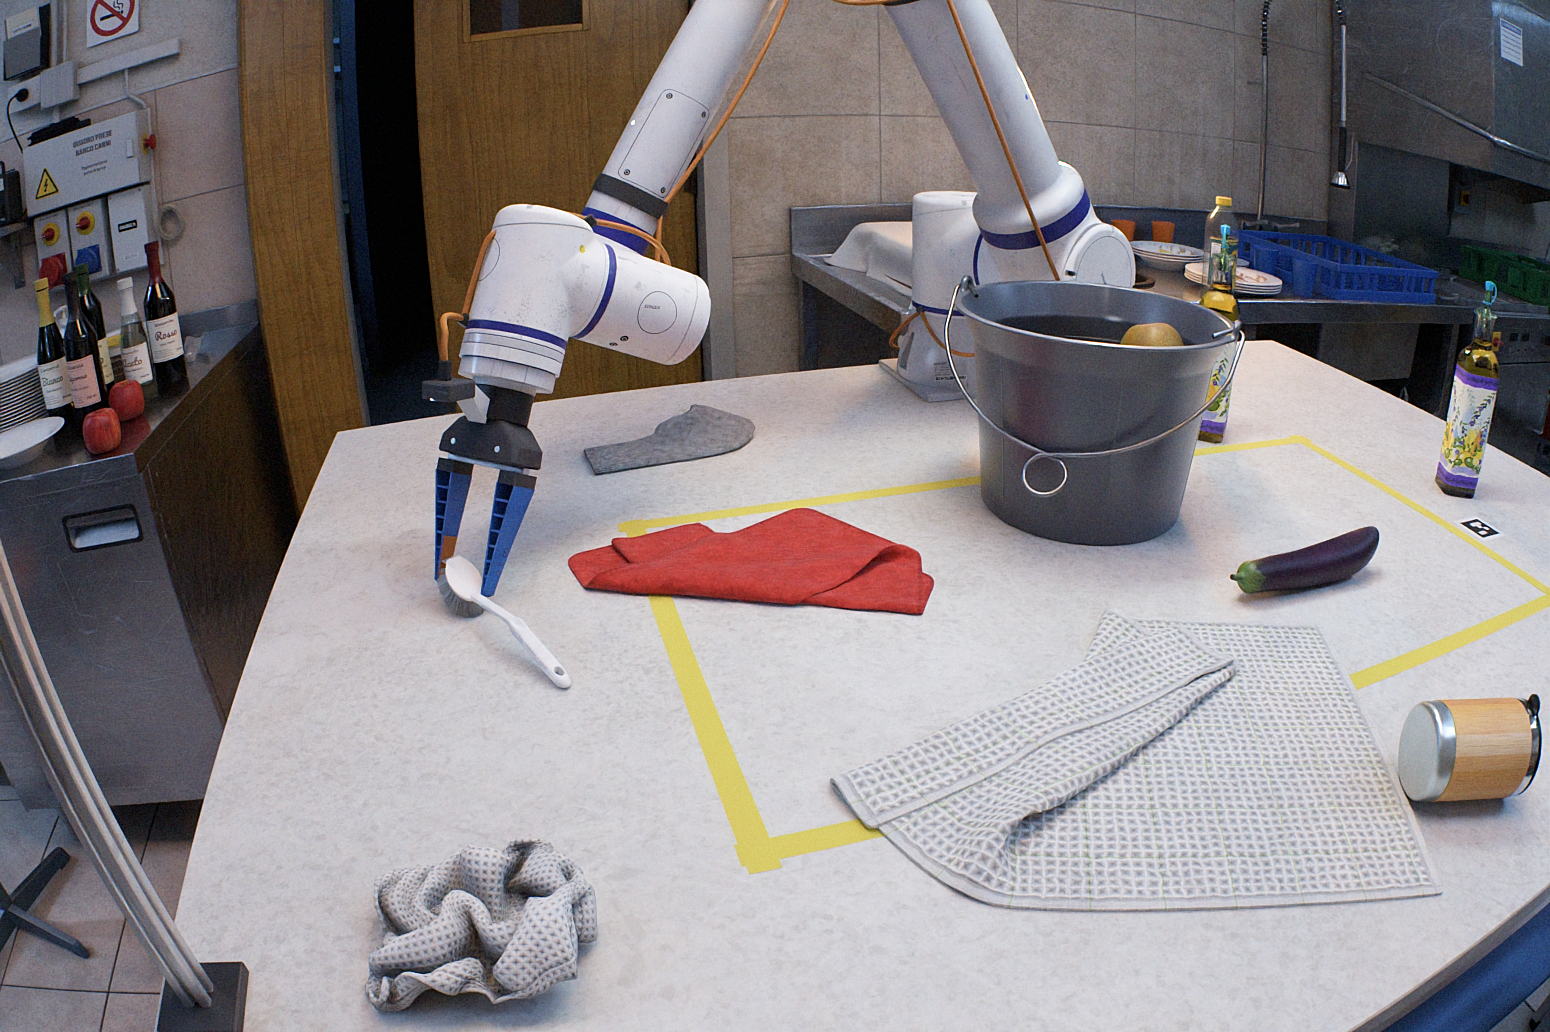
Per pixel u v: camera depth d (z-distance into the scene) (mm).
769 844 611
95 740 1453
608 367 2530
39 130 1603
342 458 1270
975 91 1038
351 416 2226
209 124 1850
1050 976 497
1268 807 604
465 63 2076
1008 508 1024
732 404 1413
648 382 2580
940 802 639
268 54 1733
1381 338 2335
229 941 497
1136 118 2530
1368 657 767
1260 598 874
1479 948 463
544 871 543
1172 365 874
